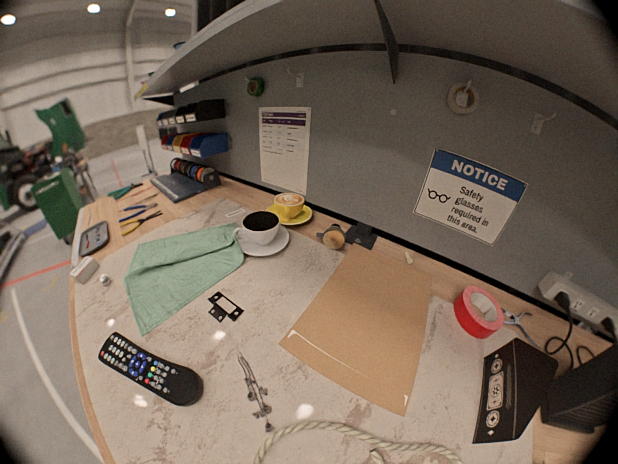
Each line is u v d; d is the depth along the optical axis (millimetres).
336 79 344
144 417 128
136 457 78
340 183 472
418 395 178
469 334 244
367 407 177
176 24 7962
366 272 394
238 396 187
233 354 240
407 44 224
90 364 154
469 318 246
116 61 6363
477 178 261
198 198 678
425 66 229
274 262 418
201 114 517
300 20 203
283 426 159
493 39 101
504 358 148
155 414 137
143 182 854
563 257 161
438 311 300
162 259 389
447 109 245
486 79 172
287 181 579
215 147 620
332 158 452
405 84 270
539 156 159
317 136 447
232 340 260
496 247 277
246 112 547
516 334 210
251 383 201
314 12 176
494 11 59
